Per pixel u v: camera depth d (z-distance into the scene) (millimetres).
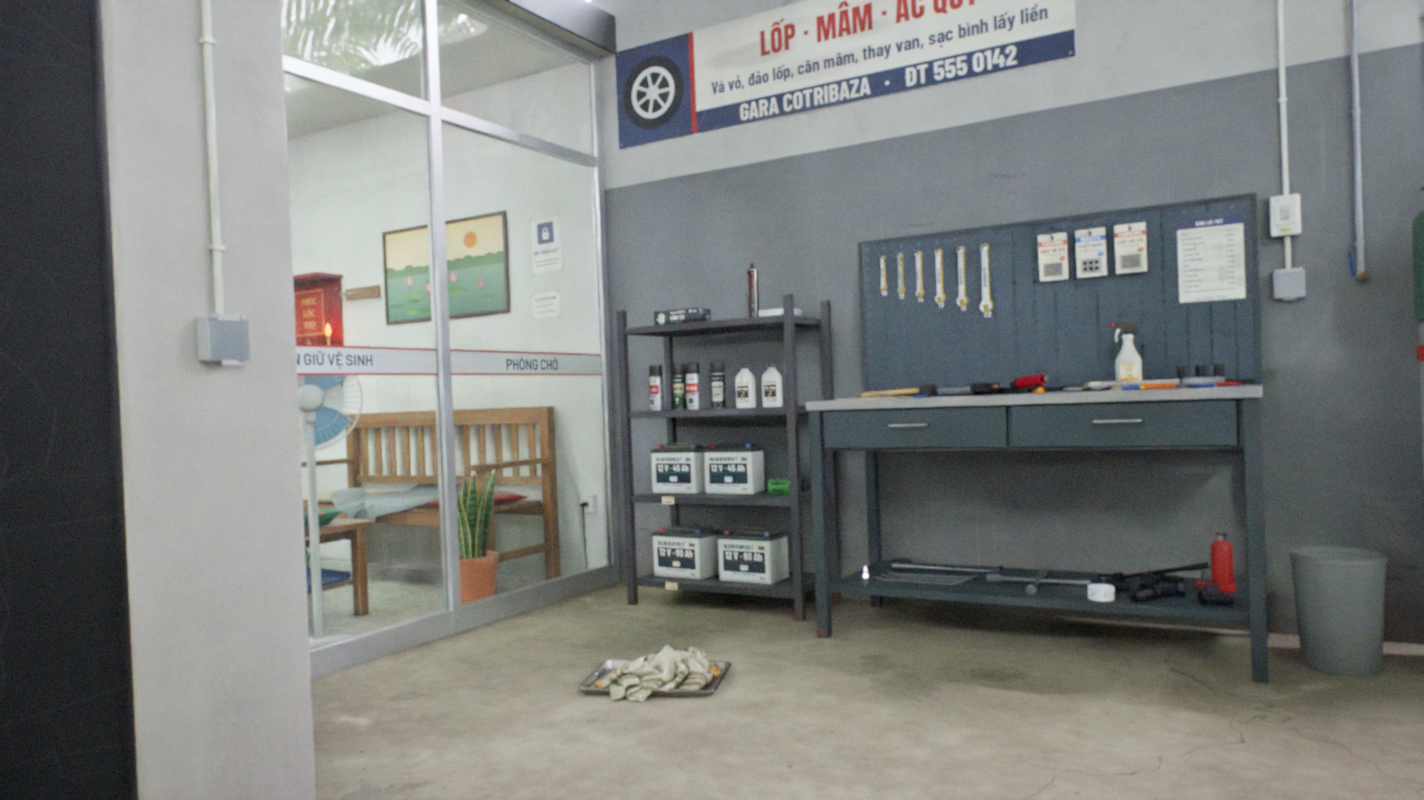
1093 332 3639
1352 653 2894
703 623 3907
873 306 4085
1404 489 3213
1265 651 2858
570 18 4481
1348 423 3287
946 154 3968
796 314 4100
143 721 1921
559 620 4064
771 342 4407
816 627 3766
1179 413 2961
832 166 4228
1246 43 3408
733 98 4460
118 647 222
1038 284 3737
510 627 3971
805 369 4323
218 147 2093
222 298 2070
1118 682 2929
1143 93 3583
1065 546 3773
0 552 202
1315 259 3322
